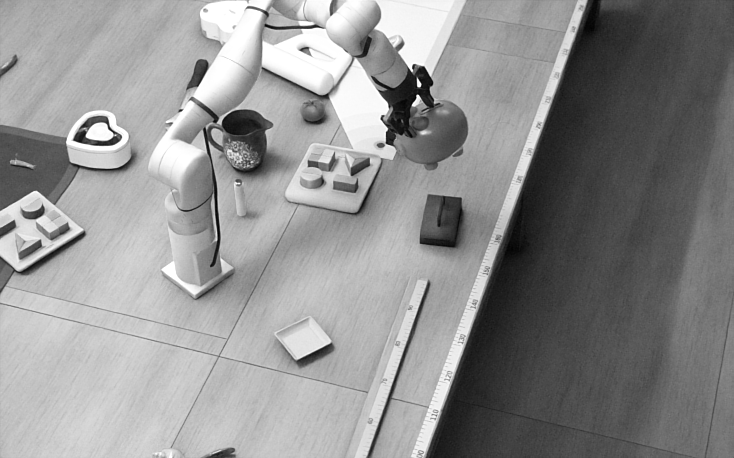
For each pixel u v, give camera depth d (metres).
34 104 3.261
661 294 3.607
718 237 3.758
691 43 4.410
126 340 2.706
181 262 2.757
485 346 3.489
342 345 2.683
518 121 3.173
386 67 2.508
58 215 2.921
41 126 3.200
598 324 3.535
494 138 3.131
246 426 2.543
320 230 2.922
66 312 2.764
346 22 2.407
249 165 3.035
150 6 3.549
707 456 3.223
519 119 3.179
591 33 4.463
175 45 3.422
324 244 2.891
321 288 2.797
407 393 2.591
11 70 3.362
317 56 3.373
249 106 3.237
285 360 2.658
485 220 2.933
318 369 2.640
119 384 2.624
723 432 3.273
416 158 2.717
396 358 2.639
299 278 2.819
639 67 4.324
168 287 2.809
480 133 3.145
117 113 3.229
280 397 2.591
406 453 2.489
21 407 2.588
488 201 2.976
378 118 3.192
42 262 2.871
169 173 2.589
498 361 3.451
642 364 3.433
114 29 3.478
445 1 3.534
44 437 2.535
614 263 3.694
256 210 2.973
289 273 2.830
